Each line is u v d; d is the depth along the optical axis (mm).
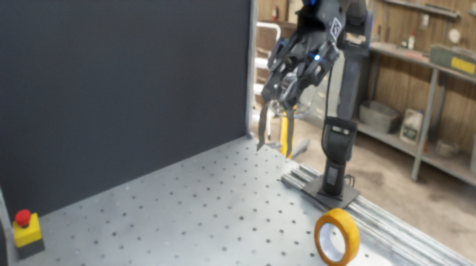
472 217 2127
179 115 982
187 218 793
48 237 668
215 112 1088
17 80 604
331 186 850
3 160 619
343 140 808
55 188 741
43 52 634
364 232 760
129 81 826
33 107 649
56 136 711
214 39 996
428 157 2534
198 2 912
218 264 668
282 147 2461
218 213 820
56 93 685
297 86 445
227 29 1022
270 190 924
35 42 613
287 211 842
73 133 745
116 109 820
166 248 695
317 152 2981
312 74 432
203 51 979
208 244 719
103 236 703
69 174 763
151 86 881
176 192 886
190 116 1014
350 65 802
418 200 2340
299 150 2770
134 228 741
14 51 581
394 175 2672
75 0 656
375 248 723
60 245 654
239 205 855
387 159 2930
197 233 748
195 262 667
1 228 603
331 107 3228
